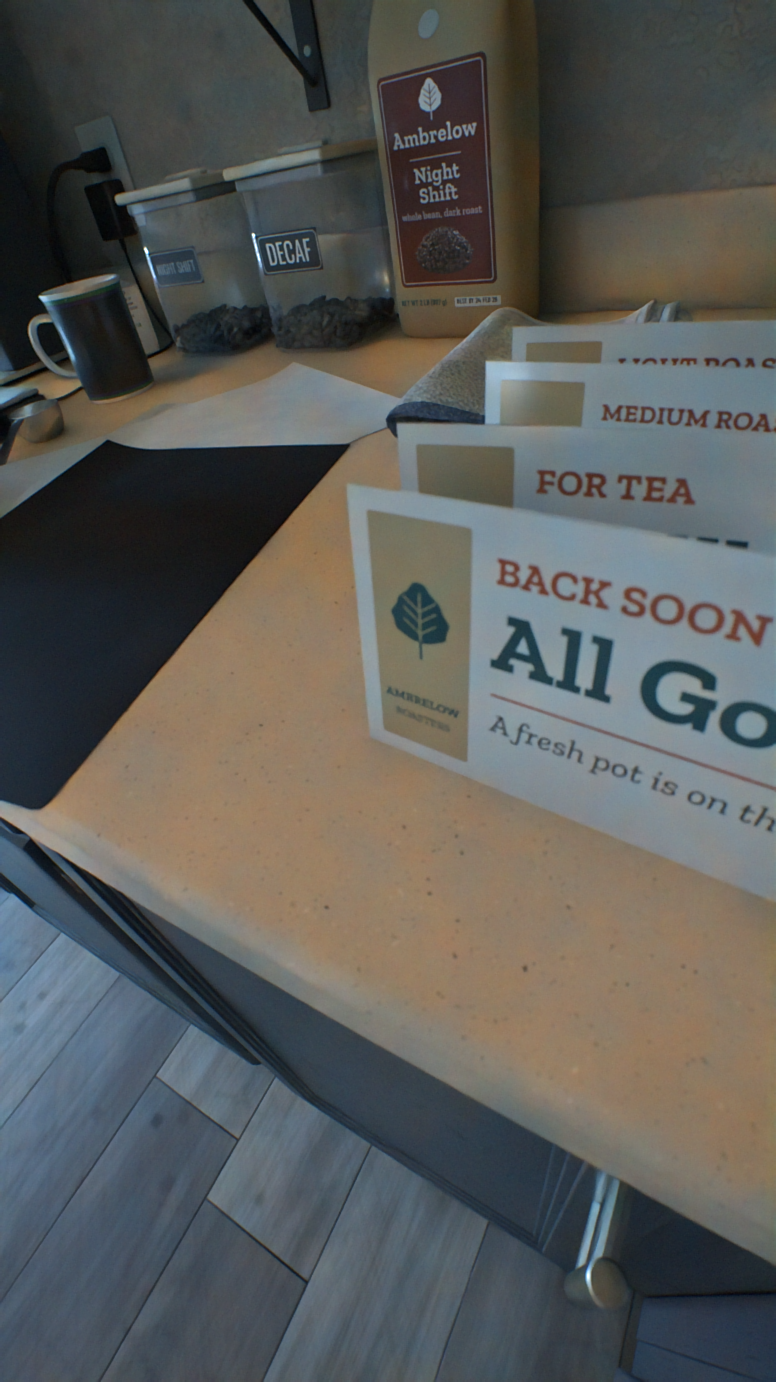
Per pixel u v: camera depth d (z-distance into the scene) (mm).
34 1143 904
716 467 153
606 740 151
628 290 546
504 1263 726
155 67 628
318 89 567
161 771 212
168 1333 723
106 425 541
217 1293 745
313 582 286
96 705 244
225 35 577
